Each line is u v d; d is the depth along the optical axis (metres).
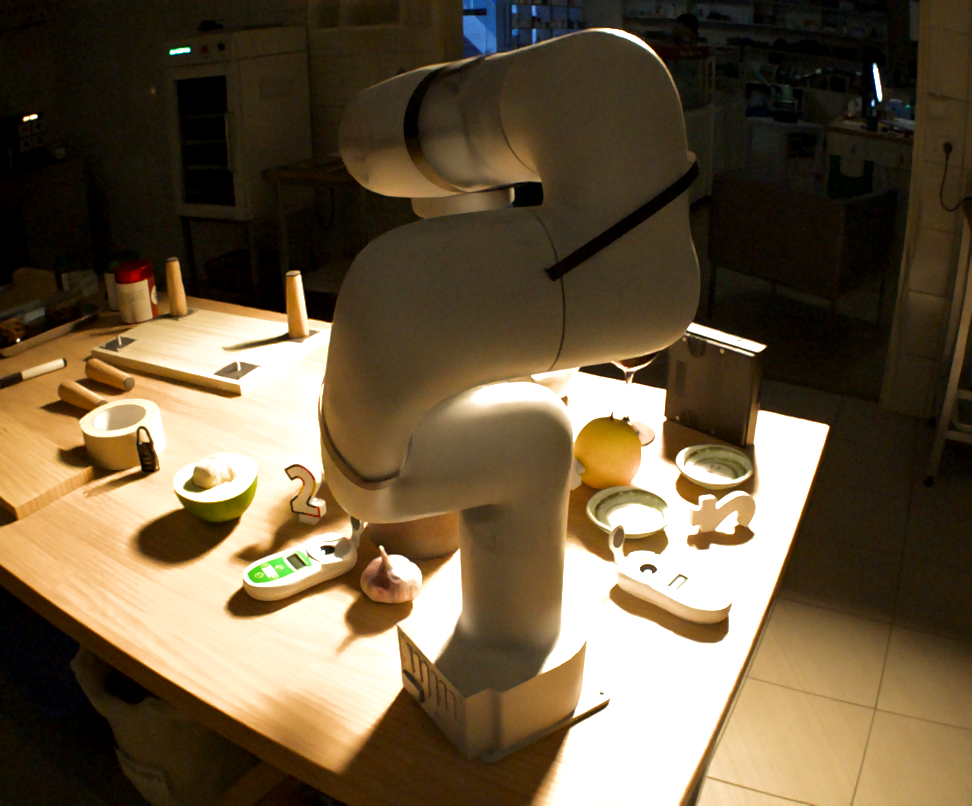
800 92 10.339
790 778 1.515
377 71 3.583
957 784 1.411
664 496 0.964
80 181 4.614
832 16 9.636
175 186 3.721
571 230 0.368
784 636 1.928
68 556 0.852
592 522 0.885
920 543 2.232
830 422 2.958
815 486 2.561
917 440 2.806
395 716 0.661
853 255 3.345
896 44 9.343
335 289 3.550
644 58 0.359
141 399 1.108
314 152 3.938
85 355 1.399
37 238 4.426
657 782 0.586
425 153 0.458
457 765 0.611
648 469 1.020
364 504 0.497
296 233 4.197
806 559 2.210
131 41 4.274
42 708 1.246
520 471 0.550
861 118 4.778
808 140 9.047
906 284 2.802
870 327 3.864
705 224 5.687
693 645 0.730
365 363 0.367
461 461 0.533
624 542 0.883
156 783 1.135
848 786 1.469
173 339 1.403
